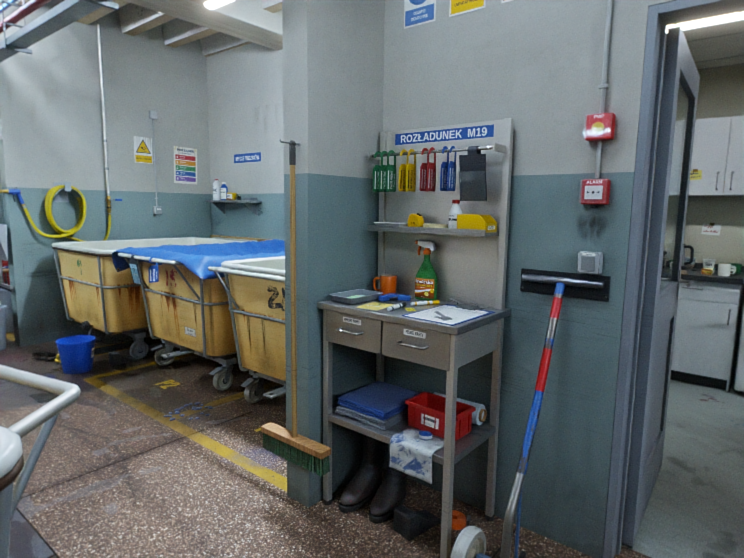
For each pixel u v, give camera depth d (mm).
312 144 2074
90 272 4248
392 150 2238
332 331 2155
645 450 2179
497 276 2058
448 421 1825
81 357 3989
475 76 2092
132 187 5403
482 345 1983
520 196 2019
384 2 2342
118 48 5157
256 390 3436
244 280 3166
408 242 2347
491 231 1998
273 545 2013
